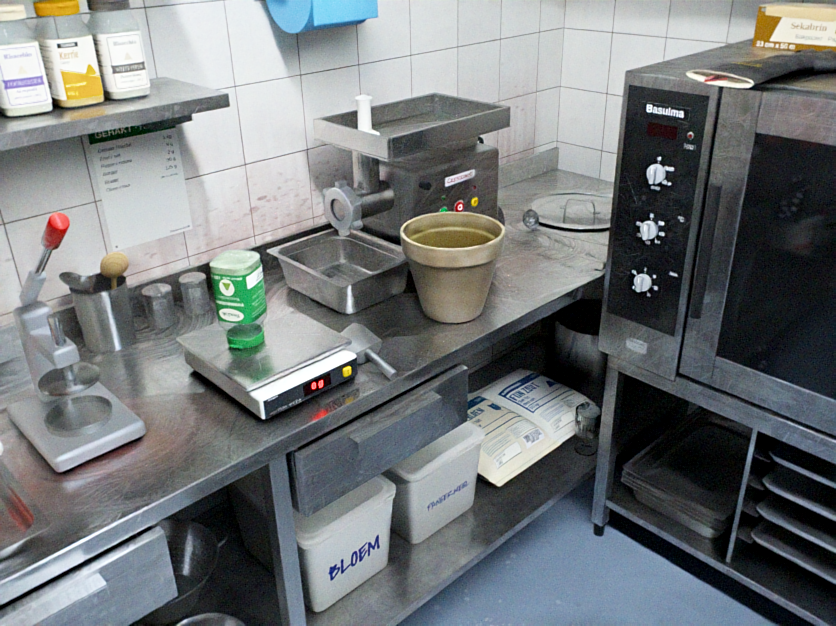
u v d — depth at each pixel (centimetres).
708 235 173.0
